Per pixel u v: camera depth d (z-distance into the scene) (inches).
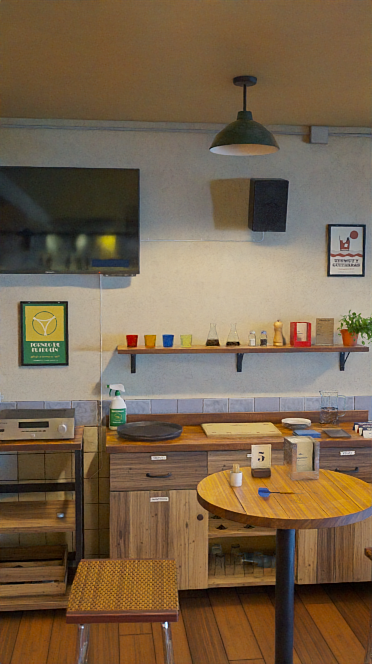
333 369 167.91
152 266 161.20
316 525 84.75
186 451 147.23
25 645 136.53
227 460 148.17
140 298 161.50
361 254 166.01
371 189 165.34
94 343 161.19
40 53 109.06
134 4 88.93
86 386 161.80
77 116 153.32
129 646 136.30
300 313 165.91
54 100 139.03
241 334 164.77
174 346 159.80
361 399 169.28
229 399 165.73
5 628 143.01
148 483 146.71
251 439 150.38
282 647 96.85
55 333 159.71
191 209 161.12
